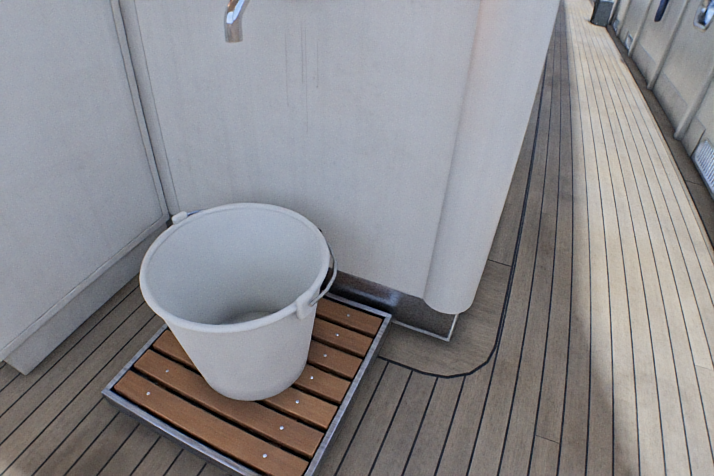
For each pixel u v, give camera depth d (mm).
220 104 762
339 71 633
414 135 649
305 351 730
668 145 1819
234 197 899
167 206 1020
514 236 1194
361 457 701
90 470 644
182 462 673
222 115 777
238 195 891
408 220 752
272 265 809
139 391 721
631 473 678
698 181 1558
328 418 709
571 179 1479
